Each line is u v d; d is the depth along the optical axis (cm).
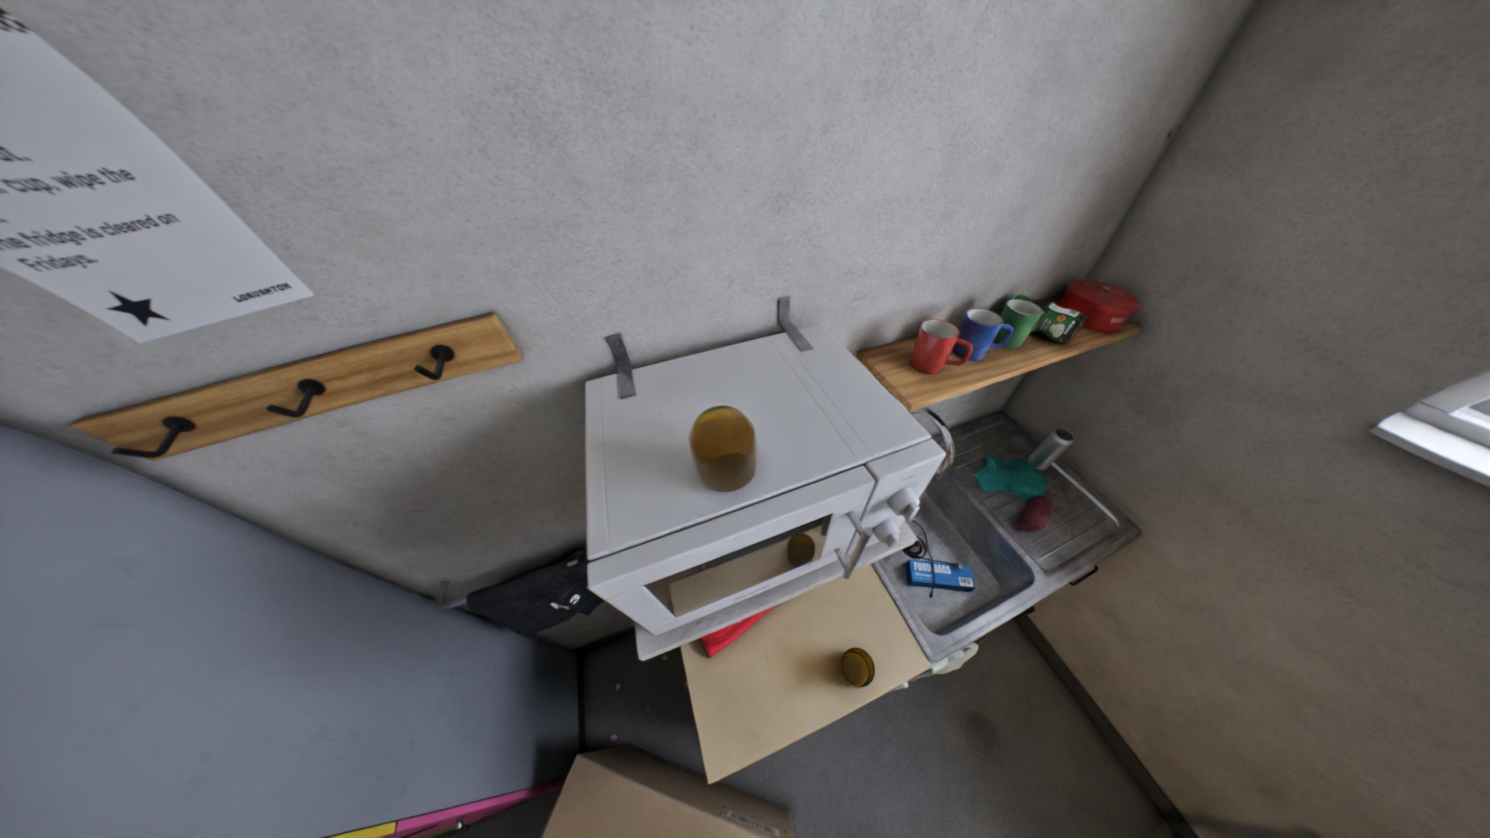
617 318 53.8
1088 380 102.4
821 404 49.6
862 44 40.0
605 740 133.2
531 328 49.8
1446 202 42.7
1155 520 94.1
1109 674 118.5
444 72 29.6
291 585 54.9
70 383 32.2
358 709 58.9
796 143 45.6
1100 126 60.1
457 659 86.3
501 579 91.3
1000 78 48.2
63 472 34.3
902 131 49.2
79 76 21.7
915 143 51.1
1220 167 63.3
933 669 99.5
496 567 86.7
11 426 32.6
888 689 74.8
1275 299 61.7
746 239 52.6
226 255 31.3
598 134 37.5
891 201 56.7
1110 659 117.0
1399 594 54.7
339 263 36.0
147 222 27.4
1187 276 74.0
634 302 53.0
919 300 75.9
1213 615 84.8
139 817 32.9
